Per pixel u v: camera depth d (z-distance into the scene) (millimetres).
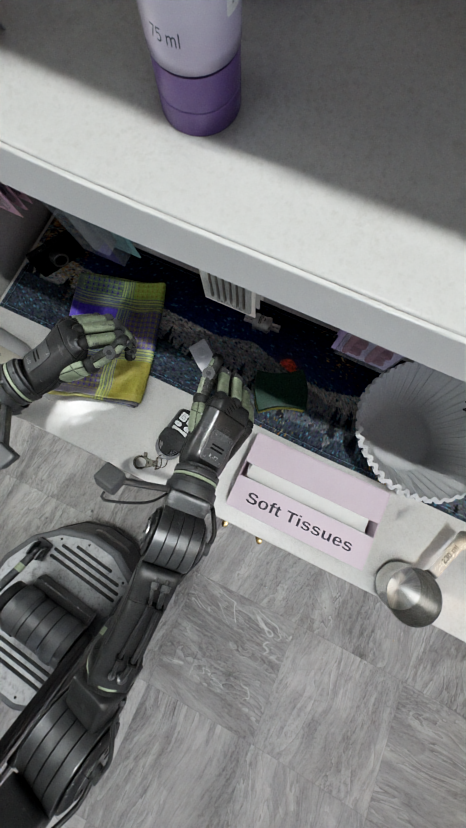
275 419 582
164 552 364
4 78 168
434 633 1243
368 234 150
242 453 574
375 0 171
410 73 164
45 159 161
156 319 600
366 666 1229
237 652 1245
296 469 498
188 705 1220
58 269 638
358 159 157
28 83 168
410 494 482
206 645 1252
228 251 156
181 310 620
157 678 1237
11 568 1075
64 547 1081
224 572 1294
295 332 608
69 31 172
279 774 1180
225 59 137
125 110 164
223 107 152
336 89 164
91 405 594
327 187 155
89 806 1180
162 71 141
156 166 159
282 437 576
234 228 152
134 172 158
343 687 1219
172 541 365
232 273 172
